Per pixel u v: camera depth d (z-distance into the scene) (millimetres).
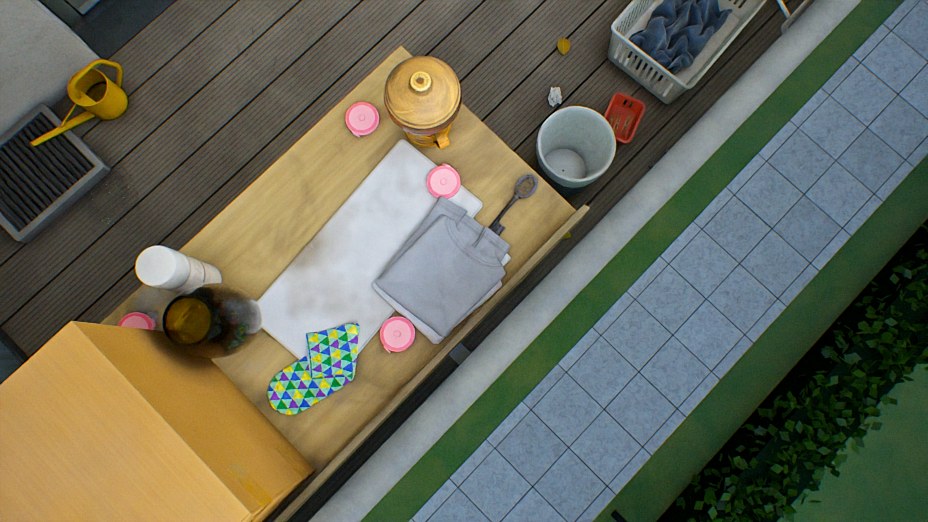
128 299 1231
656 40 2114
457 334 1157
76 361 858
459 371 983
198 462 840
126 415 848
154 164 2158
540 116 2200
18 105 2082
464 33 2244
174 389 957
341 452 1123
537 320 993
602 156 1991
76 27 2245
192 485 835
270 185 1268
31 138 2146
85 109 2185
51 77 2098
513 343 987
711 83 2225
